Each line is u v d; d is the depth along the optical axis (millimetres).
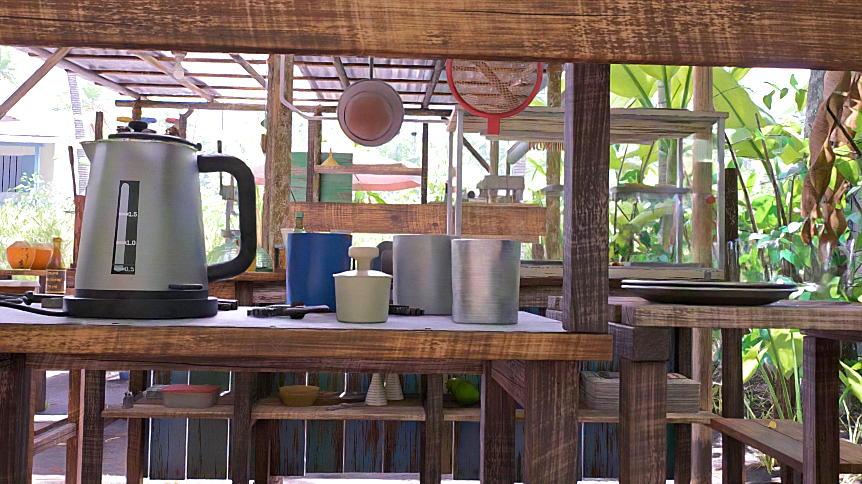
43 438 2694
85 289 918
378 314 913
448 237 1144
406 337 809
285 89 3180
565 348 816
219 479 3046
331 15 715
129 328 796
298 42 712
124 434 4119
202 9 710
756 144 5222
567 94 856
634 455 823
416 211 4302
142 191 924
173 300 915
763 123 5501
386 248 1212
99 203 929
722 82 5655
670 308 830
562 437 835
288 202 3178
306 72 5717
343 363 1259
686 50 729
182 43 708
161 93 6994
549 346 815
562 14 725
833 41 736
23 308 883
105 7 706
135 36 706
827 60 735
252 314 998
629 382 828
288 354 802
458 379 3008
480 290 934
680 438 3086
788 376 3717
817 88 4430
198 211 980
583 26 726
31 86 4189
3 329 790
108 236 916
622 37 727
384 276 913
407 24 718
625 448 836
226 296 2568
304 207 4274
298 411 2624
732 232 3323
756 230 3838
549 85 4358
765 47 733
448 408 2743
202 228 989
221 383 3061
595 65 831
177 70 4256
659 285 909
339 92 6476
